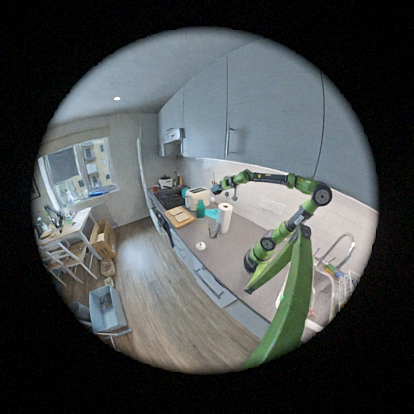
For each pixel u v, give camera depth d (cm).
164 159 158.4
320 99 11.4
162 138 109.7
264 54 13.2
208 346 39.1
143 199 205.0
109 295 63.9
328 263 31.2
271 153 34.9
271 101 25.1
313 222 45.7
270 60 13.9
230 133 46.3
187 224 84.4
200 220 89.9
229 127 41.6
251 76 24.0
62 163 73.8
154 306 73.2
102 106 67.3
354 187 12.3
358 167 9.7
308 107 16.3
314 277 35.9
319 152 21.0
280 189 61.2
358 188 11.0
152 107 122.5
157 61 33.1
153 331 46.8
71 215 87.9
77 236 115.7
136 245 152.2
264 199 72.7
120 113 109.2
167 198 126.6
